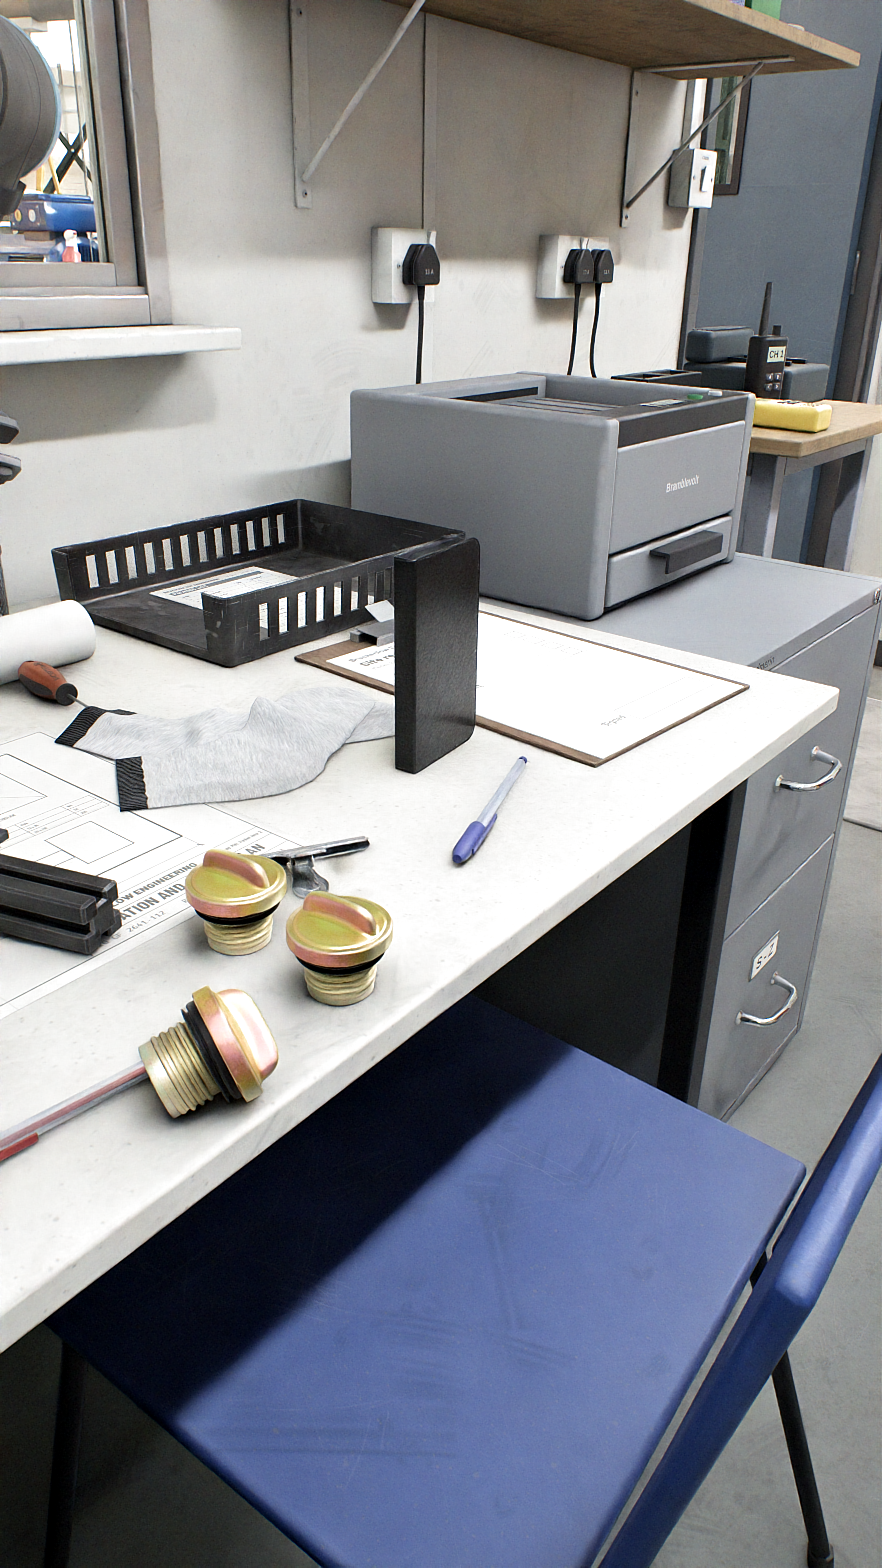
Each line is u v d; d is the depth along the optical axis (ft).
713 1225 2.597
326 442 4.714
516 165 5.178
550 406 4.777
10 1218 1.381
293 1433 2.089
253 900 1.833
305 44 4.040
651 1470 3.567
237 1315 2.296
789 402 5.039
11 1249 1.339
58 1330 2.254
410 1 4.271
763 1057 5.196
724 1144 2.828
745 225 9.645
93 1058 1.655
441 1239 2.503
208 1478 3.514
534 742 2.732
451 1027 3.144
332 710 2.883
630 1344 2.307
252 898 1.838
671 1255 2.513
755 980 4.726
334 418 4.711
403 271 4.612
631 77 5.692
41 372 3.610
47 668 2.925
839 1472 3.574
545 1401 2.183
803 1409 3.767
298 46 4.019
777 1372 3.015
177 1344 2.229
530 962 4.502
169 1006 1.772
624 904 4.100
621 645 3.460
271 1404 2.135
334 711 2.878
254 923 1.887
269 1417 2.112
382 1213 2.554
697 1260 2.506
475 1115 2.849
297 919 1.777
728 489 4.583
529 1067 3.023
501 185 5.134
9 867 1.943
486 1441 2.104
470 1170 2.687
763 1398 3.800
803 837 4.688
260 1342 2.247
